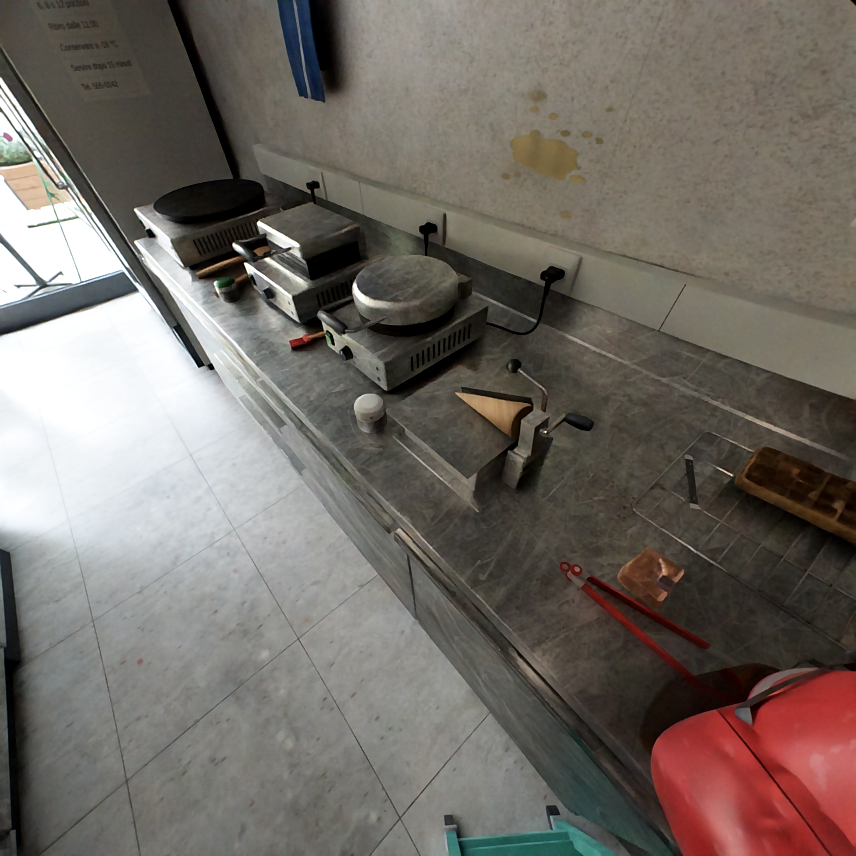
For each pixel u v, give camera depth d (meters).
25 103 1.409
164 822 1.093
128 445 2.065
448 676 1.248
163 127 1.642
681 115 0.581
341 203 1.298
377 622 1.375
